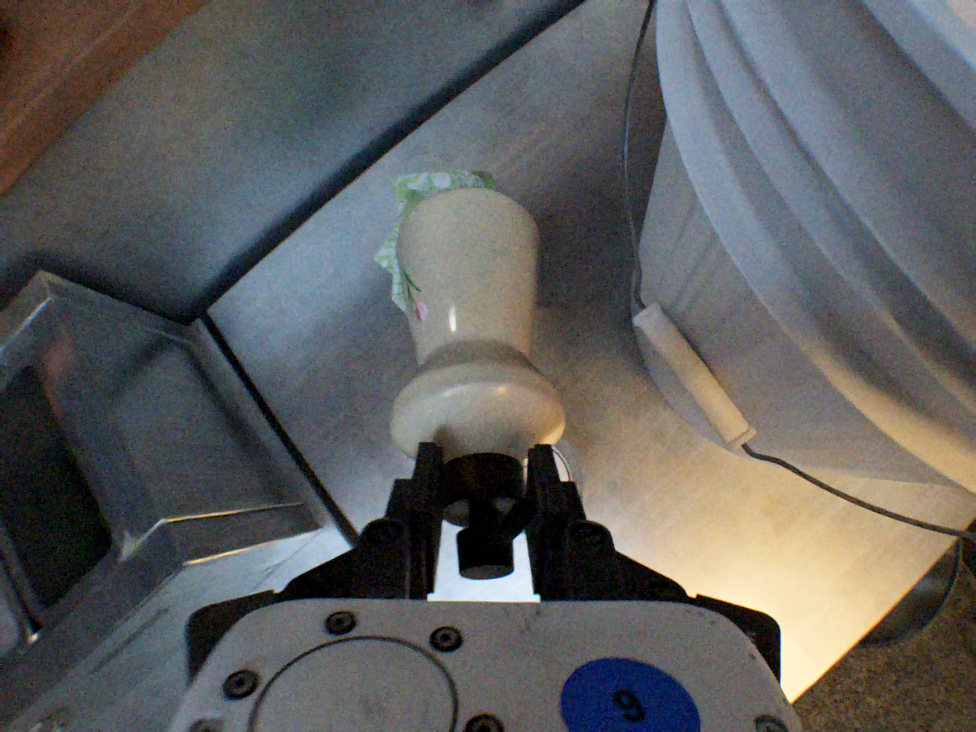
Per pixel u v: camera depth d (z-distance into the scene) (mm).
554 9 481
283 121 384
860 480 365
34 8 248
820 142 94
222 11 284
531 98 466
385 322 444
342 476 424
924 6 60
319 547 415
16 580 283
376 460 422
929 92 69
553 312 424
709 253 187
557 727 66
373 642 82
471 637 84
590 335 416
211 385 427
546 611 91
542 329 423
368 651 80
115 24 233
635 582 116
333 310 453
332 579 114
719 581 367
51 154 276
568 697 71
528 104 465
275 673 75
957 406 112
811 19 86
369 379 436
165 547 261
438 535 153
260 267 473
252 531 329
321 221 473
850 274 103
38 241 311
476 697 71
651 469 390
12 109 231
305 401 441
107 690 352
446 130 472
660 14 162
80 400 287
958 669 953
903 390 126
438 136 472
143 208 355
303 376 446
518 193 449
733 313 191
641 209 430
